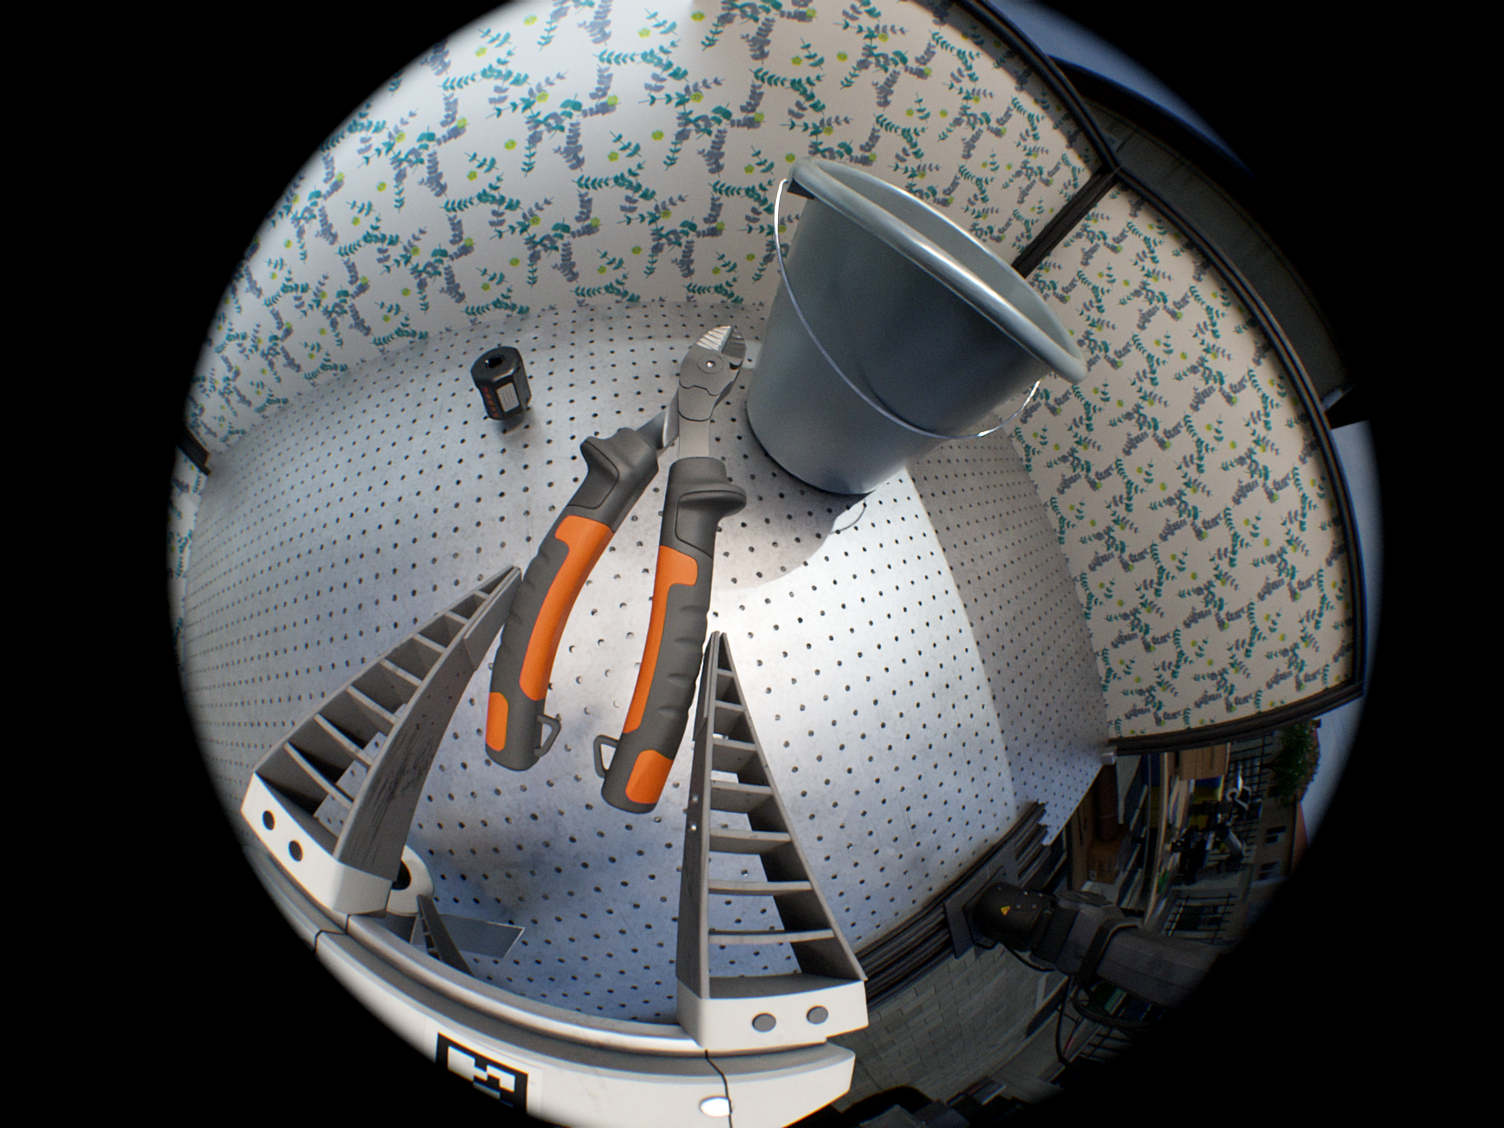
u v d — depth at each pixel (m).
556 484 0.290
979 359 0.180
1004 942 0.190
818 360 0.240
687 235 0.330
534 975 0.113
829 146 0.239
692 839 0.064
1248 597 0.209
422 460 0.242
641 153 0.202
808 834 0.258
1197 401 0.251
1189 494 0.304
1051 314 0.230
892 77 0.135
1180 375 0.265
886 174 0.283
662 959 0.168
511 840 0.174
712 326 0.430
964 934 0.224
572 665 0.248
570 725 0.231
